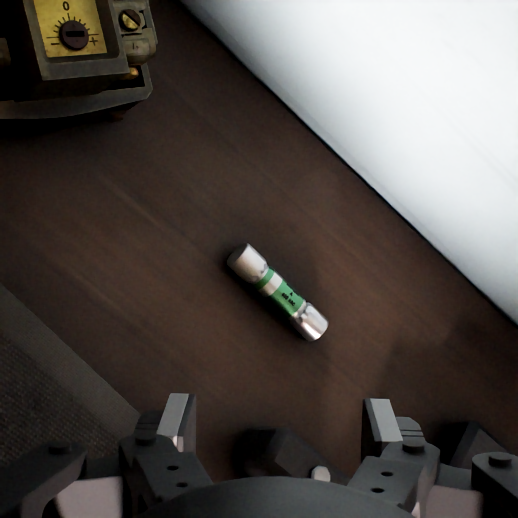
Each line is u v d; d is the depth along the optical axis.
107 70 0.377
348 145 0.492
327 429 0.478
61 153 0.429
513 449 0.534
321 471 0.435
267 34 0.455
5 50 0.376
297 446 0.434
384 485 0.206
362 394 0.491
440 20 0.396
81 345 0.423
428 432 0.508
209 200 0.462
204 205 0.460
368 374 0.494
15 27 0.375
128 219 0.440
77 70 0.372
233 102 0.474
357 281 0.497
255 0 0.441
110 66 0.378
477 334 0.532
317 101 0.476
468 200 0.480
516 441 0.535
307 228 0.486
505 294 0.530
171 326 0.444
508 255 0.500
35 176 0.422
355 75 0.447
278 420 0.466
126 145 0.444
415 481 0.208
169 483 0.204
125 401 0.399
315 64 0.455
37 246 0.419
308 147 0.493
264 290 0.459
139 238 0.442
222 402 0.452
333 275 0.491
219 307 0.457
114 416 0.396
